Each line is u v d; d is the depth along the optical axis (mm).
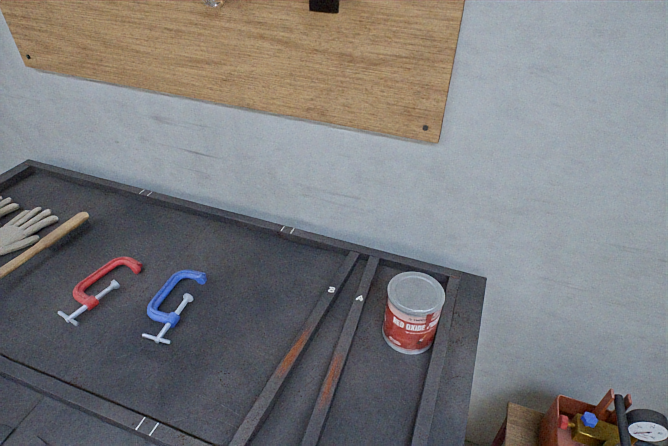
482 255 1021
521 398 1281
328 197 1080
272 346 871
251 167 1111
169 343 857
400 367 840
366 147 956
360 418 761
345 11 782
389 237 1088
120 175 1317
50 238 1055
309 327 879
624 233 866
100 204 1221
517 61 749
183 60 967
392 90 839
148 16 931
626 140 763
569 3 675
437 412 772
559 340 1094
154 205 1222
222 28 887
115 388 796
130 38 982
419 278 854
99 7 961
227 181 1172
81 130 1257
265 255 1074
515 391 1272
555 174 844
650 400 1107
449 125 860
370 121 895
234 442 701
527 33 719
